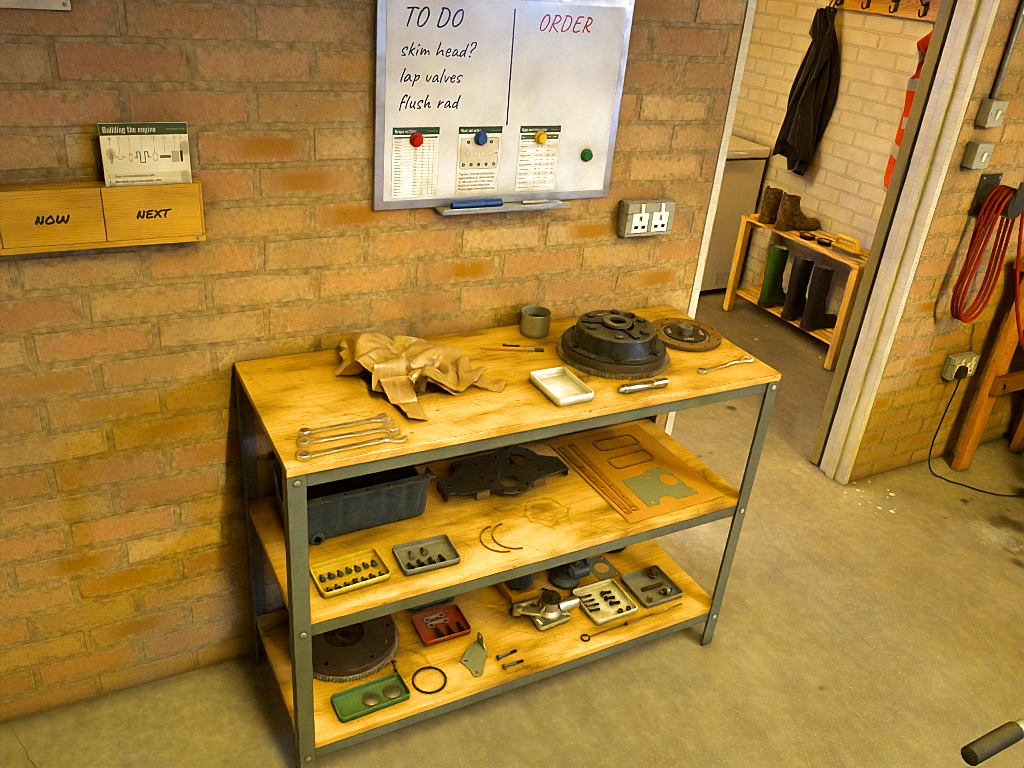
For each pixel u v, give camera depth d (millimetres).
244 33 1536
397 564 1814
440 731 2038
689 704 2179
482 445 1659
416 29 1666
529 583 2261
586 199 2057
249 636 2168
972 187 2751
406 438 1584
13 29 1369
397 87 1700
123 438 1773
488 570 1827
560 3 1783
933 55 2602
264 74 1584
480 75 1771
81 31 1415
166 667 2088
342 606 1686
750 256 4872
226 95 1569
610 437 2355
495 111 1824
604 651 2166
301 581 1592
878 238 2879
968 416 3407
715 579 2633
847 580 2684
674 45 1977
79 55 1430
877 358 2958
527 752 2006
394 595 1729
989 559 2847
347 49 1636
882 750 2098
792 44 4371
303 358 1847
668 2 1918
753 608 2529
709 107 2107
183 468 1868
